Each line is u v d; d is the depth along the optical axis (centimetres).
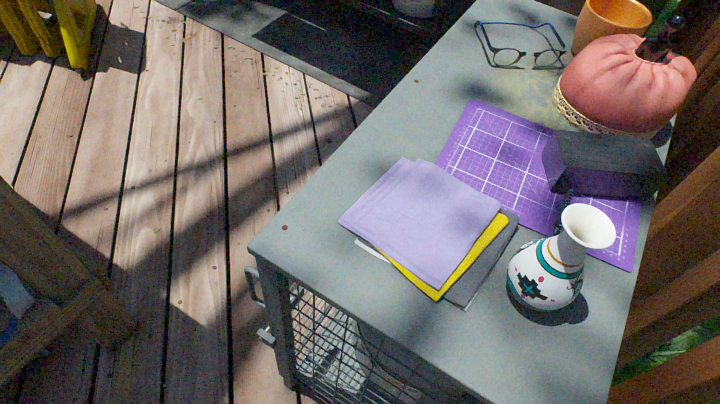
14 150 146.4
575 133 66.0
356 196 62.7
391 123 72.4
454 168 67.3
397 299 53.9
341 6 216.6
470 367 49.7
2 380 87.3
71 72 171.5
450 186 62.9
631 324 72.0
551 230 61.9
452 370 49.4
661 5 137.5
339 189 63.2
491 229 59.1
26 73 168.8
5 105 158.0
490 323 53.1
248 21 201.9
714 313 63.7
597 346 52.6
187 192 142.7
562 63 87.1
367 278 55.2
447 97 77.6
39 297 89.4
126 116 160.3
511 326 53.1
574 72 73.6
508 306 54.7
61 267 90.1
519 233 61.5
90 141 151.7
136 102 165.1
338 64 189.1
